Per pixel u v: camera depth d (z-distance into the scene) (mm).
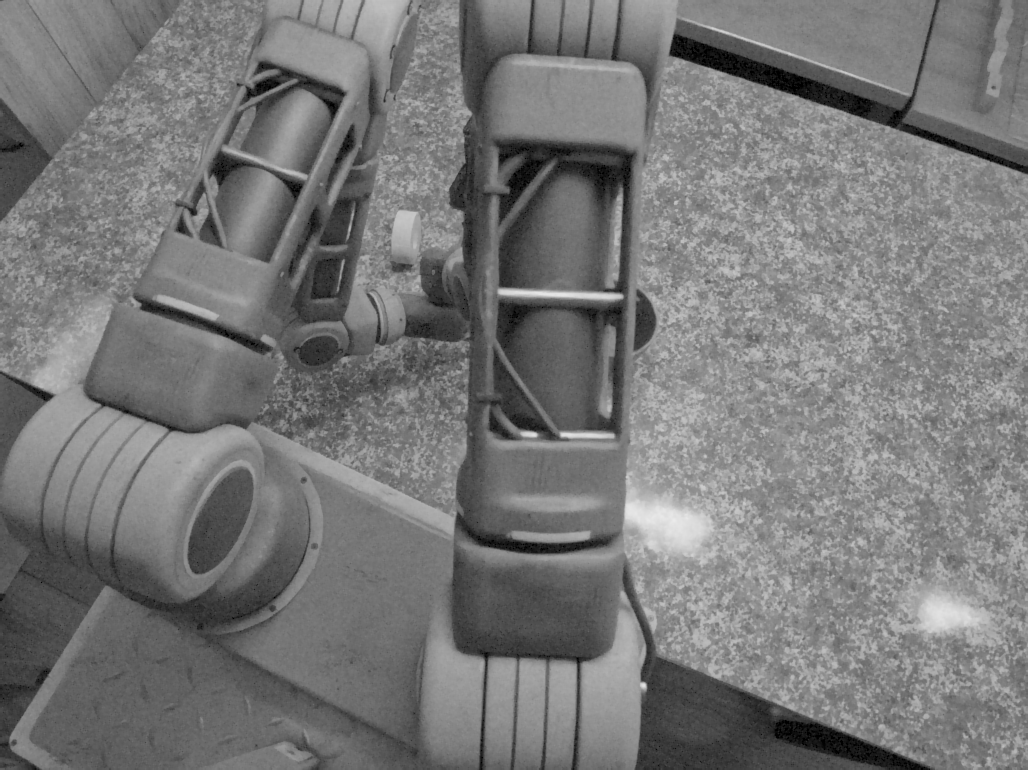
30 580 1563
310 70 467
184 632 588
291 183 465
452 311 803
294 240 449
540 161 327
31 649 1508
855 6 1136
